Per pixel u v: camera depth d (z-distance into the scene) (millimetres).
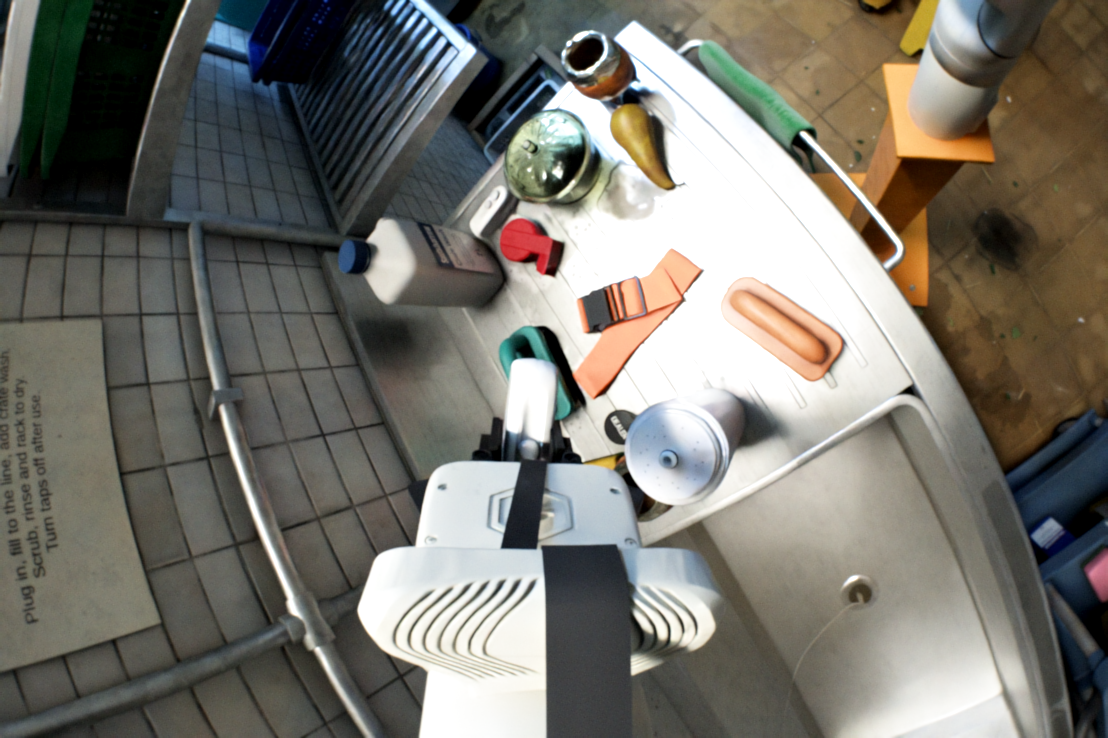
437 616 83
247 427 421
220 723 230
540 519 168
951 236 898
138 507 284
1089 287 649
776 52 1095
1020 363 808
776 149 456
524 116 1364
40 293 272
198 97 609
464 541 161
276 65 691
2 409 201
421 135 600
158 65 301
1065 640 388
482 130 1704
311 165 777
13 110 186
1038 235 735
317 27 682
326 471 469
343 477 482
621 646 82
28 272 264
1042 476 626
